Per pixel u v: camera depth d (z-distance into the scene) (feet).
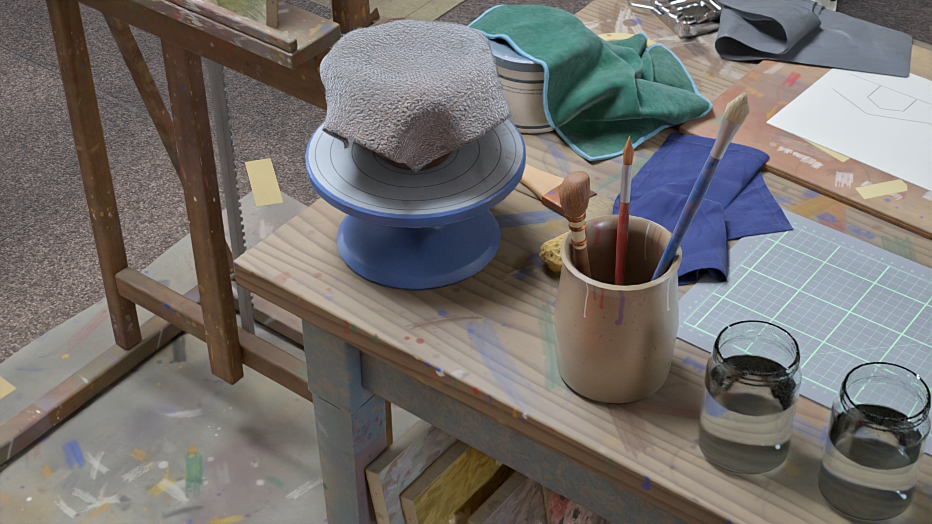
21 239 8.828
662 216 4.837
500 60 5.092
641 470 4.056
